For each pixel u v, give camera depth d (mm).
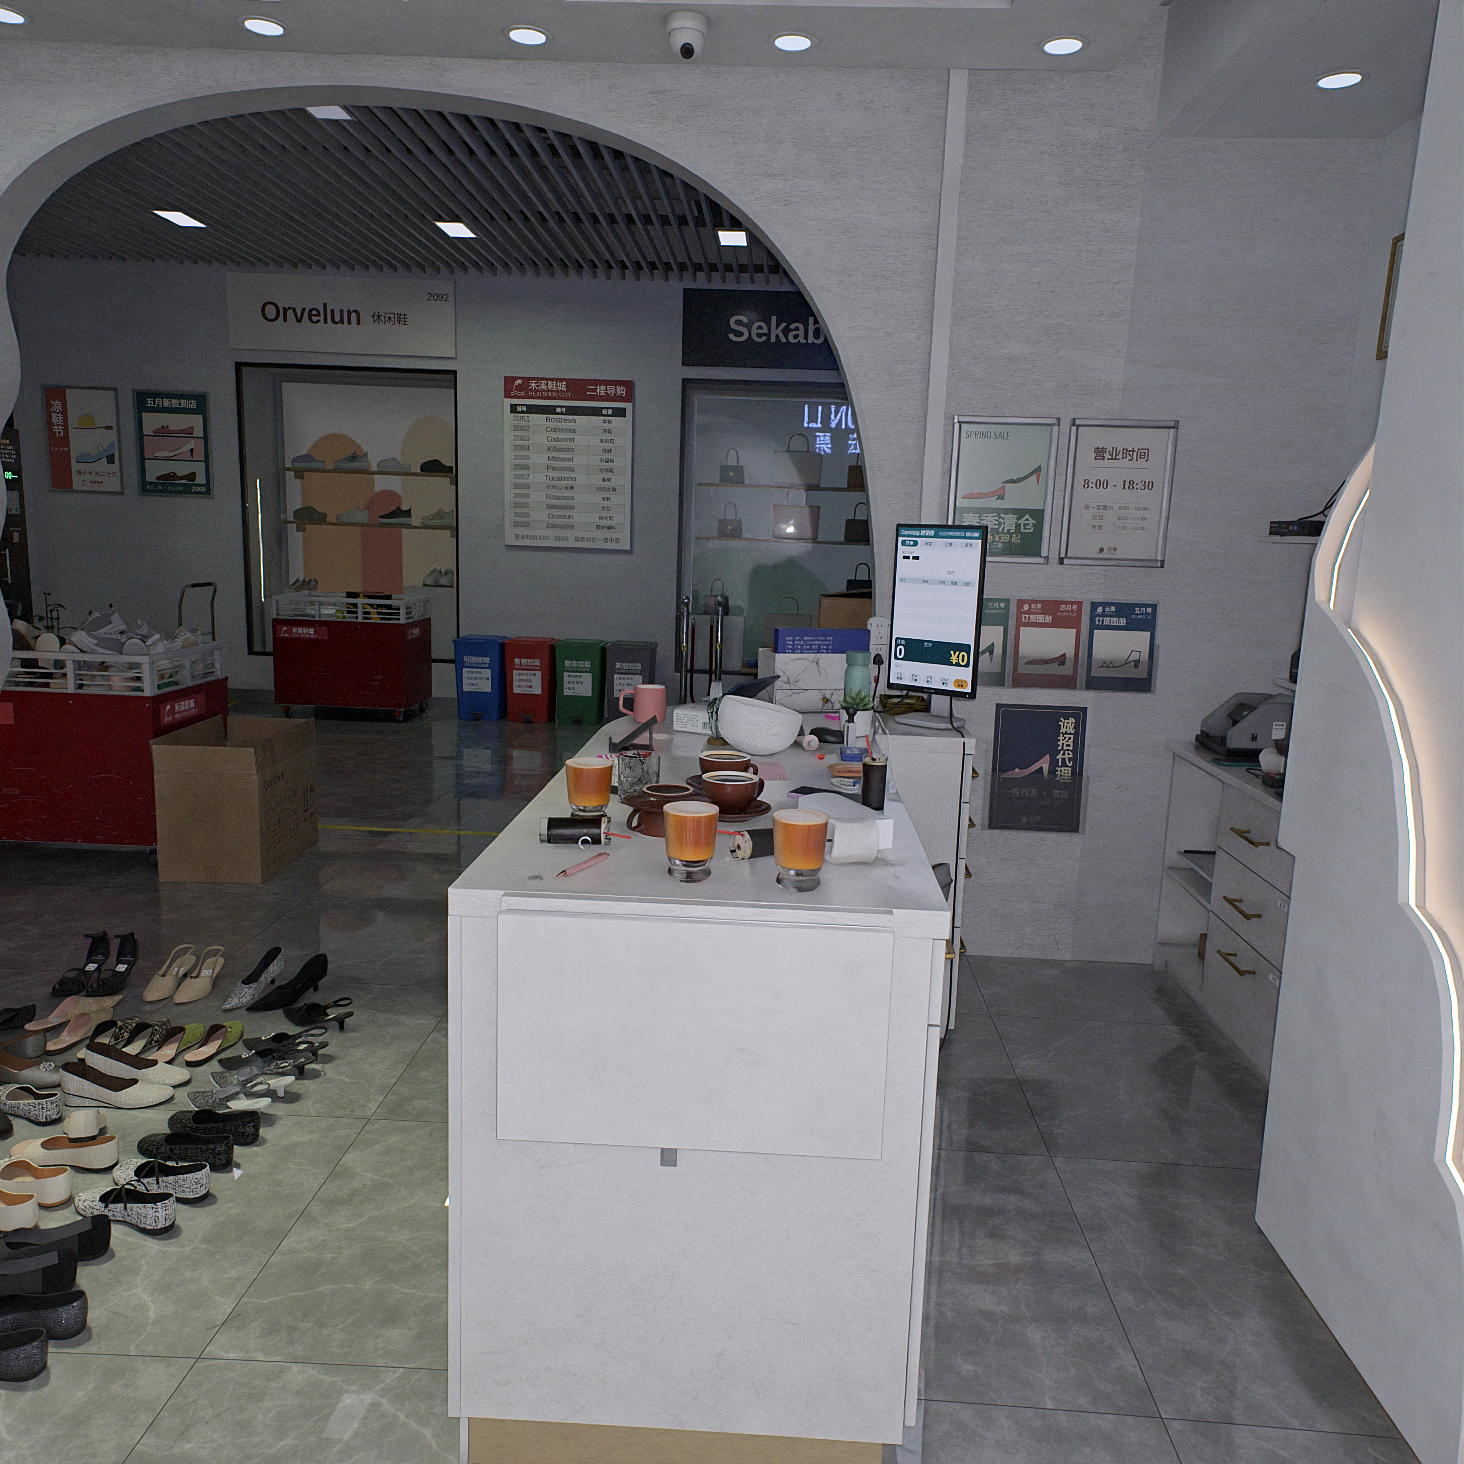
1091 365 3668
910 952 1622
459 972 1656
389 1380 1958
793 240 3643
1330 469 3691
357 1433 1847
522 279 8207
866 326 3677
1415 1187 1800
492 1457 1793
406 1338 2056
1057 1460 1842
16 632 4458
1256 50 2926
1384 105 3271
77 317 8389
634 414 8329
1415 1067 1809
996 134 3568
